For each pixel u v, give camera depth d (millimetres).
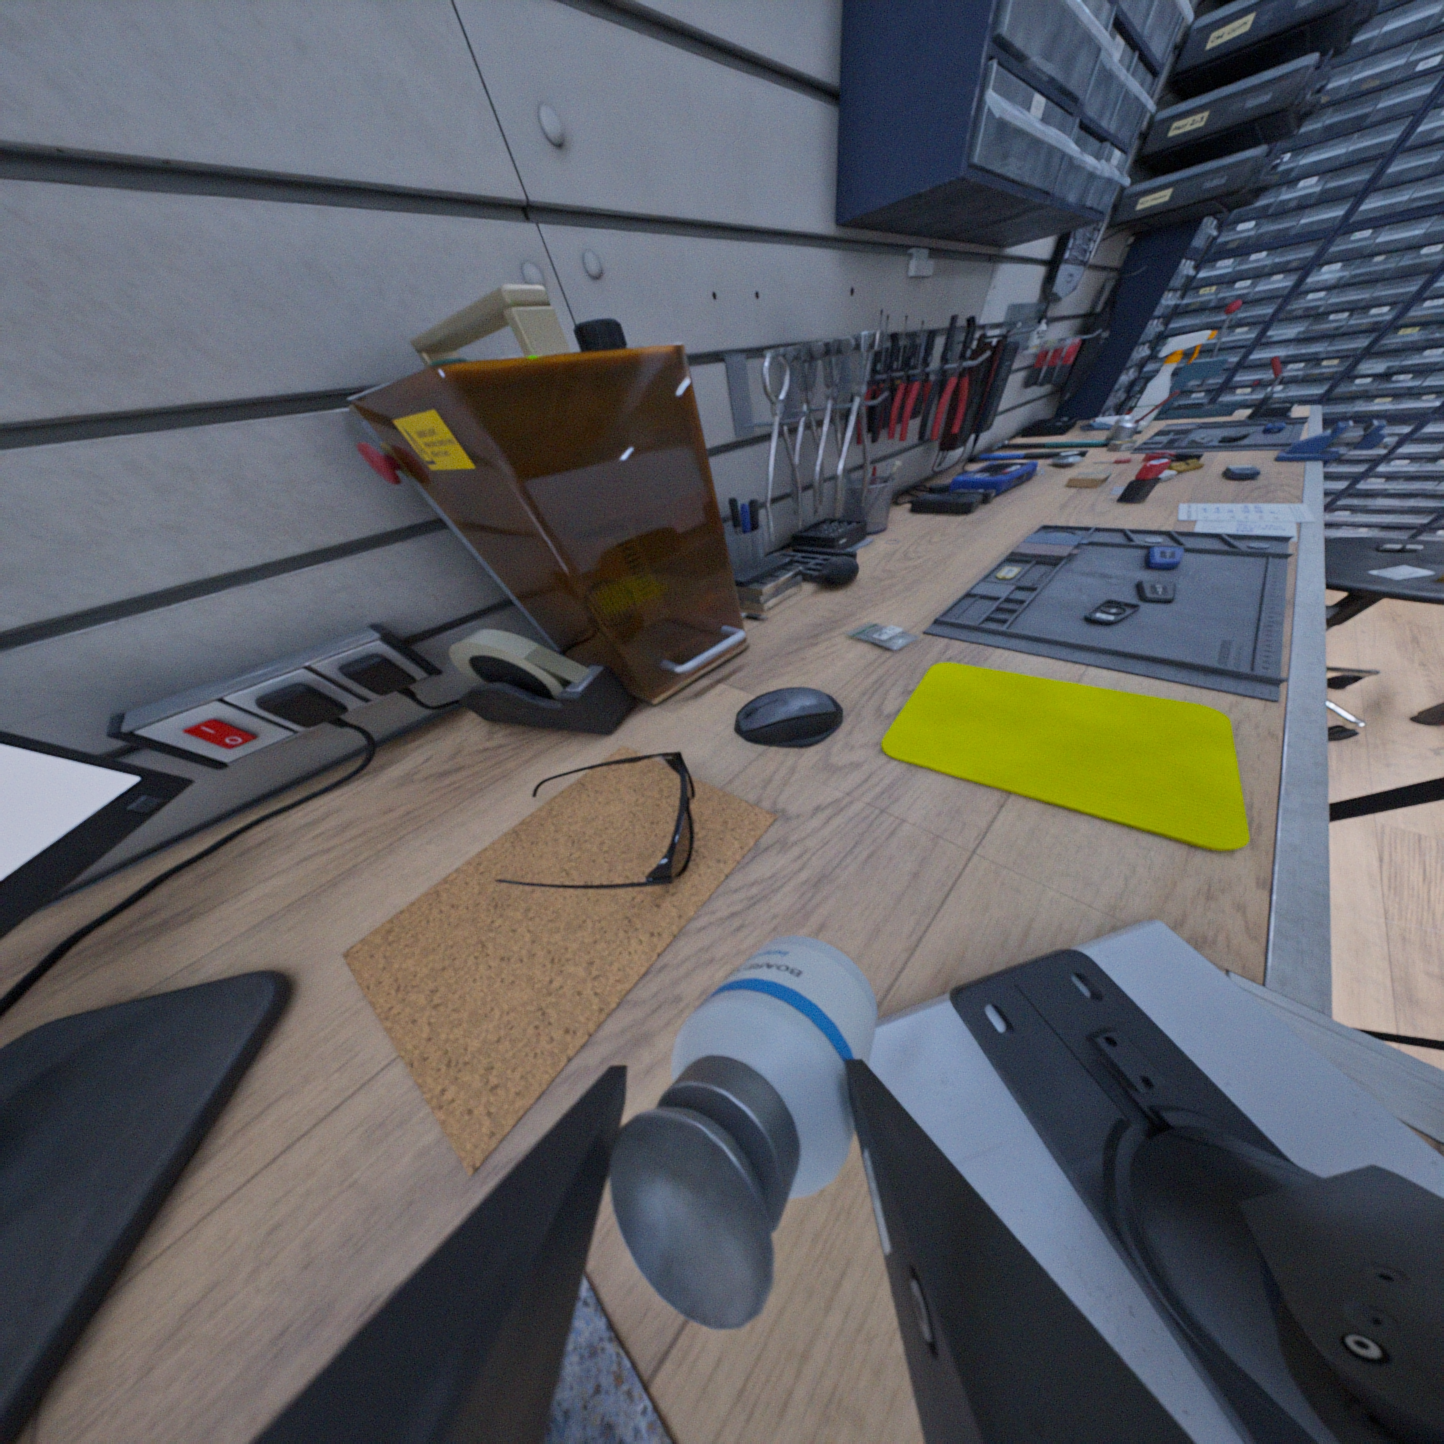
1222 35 702
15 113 167
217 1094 190
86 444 216
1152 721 297
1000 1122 150
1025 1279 55
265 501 269
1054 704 324
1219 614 393
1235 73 781
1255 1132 135
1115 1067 149
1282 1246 81
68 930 283
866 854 250
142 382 217
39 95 168
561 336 207
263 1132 184
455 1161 168
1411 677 1215
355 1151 175
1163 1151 125
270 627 304
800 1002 118
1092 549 545
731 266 397
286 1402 130
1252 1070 152
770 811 284
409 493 319
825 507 735
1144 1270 116
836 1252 139
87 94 174
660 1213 83
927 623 456
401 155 235
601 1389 124
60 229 184
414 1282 56
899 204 419
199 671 290
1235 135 803
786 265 436
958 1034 171
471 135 249
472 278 281
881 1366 122
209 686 290
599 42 264
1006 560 550
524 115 259
